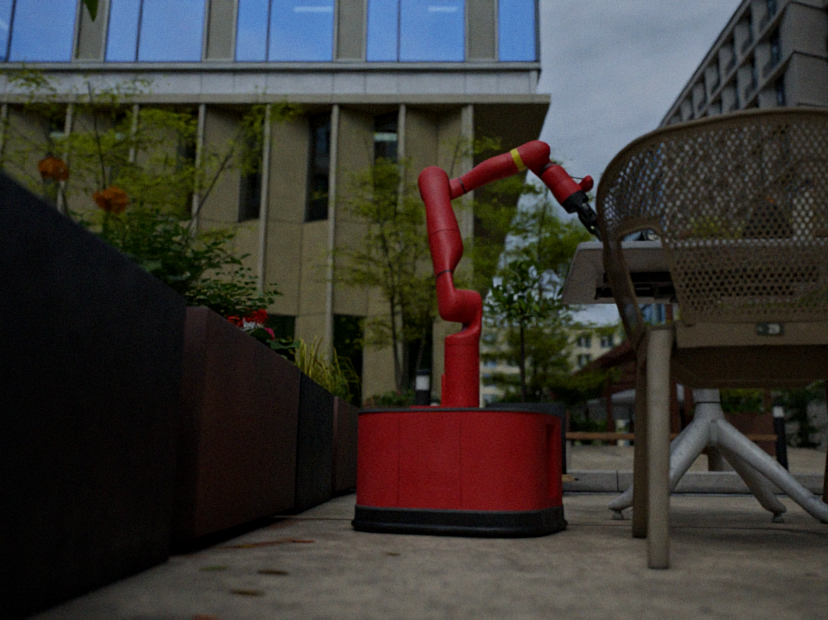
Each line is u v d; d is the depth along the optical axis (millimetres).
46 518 912
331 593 1062
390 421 1987
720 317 1534
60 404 944
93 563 1045
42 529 902
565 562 1421
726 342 1527
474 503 1872
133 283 1180
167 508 1352
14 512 839
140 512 1220
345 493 4229
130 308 1169
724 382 1795
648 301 2755
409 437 1961
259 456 1968
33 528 881
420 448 1945
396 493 1945
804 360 1593
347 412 4000
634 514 1904
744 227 1507
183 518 1463
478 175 2425
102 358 1067
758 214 1499
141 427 1221
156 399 1289
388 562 1391
